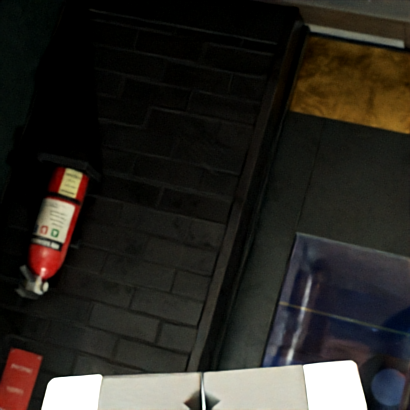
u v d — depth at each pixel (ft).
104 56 11.388
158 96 11.145
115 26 11.445
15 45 10.665
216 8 11.217
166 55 11.237
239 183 10.692
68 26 11.565
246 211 10.777
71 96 11.358
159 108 11.110
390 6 10.348
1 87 10.580
